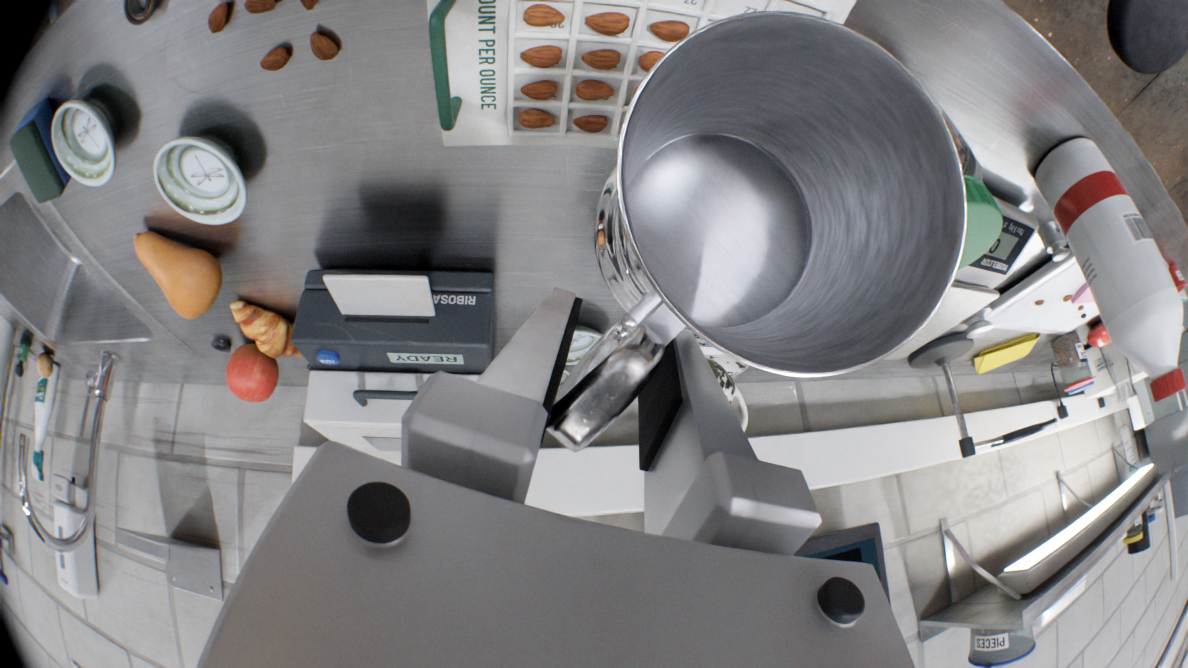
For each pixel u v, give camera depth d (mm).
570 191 322
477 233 348
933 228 105
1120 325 243
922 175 106
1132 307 228
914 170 109
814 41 91
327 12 139
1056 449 1057
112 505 328
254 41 129
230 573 422
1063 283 507
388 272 351
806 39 90
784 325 162
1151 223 382
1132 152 265
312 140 214
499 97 224
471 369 399
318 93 184
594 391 90
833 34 85
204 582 385
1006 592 626
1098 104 223
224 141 178
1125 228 230
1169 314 200
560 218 350
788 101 132
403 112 221
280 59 145
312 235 297
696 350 104
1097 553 603
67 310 243
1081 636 822
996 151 299
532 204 329
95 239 158
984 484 906
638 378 91
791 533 58
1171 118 953
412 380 378
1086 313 642
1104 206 245
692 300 213
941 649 710
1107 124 241
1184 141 1046
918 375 942
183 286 224
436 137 248
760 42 94
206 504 445
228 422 512
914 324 99
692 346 105
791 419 822
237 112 165
